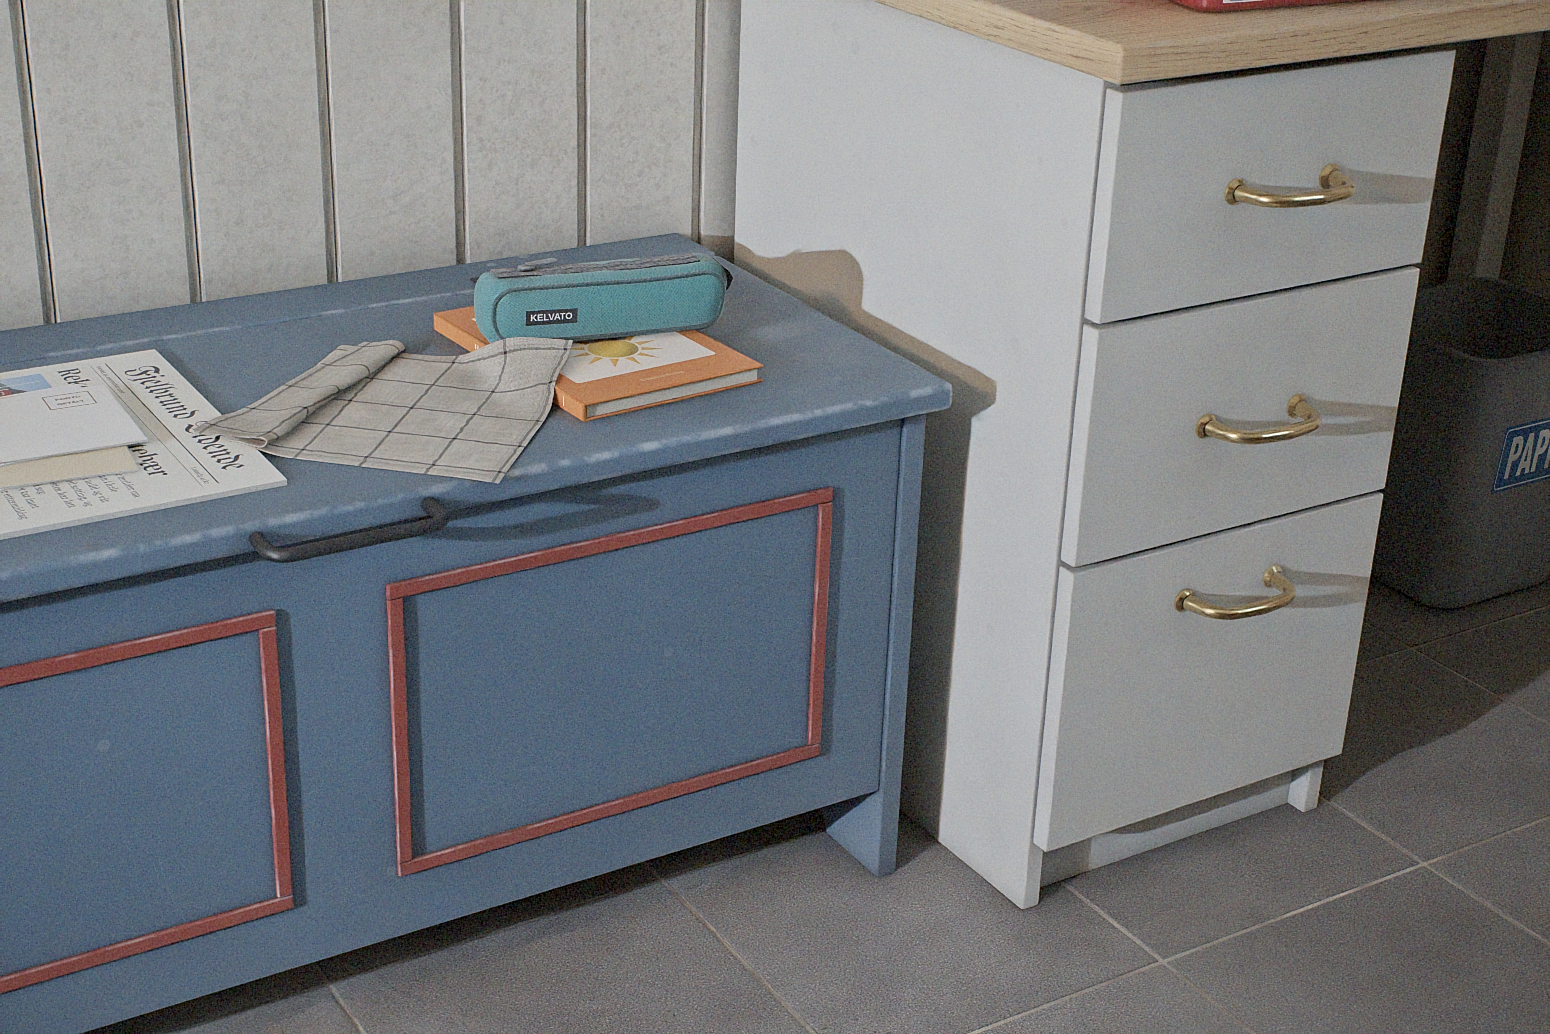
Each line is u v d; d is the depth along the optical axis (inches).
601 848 68.74
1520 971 72.02
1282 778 80.20
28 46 66.50
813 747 71.65
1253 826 79.38
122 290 70.73
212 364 66.90
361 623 61.12
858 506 69.11
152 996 62.04
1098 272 64.44
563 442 62.37
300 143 72.05
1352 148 67.75
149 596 57.44
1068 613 68.84
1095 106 63.03
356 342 69.06
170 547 55.85
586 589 64.74
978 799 75.02
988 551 71.72
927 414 73.19
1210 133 64.41
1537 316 97.77
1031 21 63.50
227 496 58.25
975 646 73.41
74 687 57.28
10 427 60.90
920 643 76.24
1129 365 66.17
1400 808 80.86
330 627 60.64
